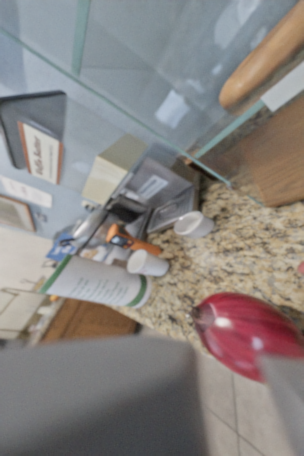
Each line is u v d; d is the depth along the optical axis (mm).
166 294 271
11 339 1257
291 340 89
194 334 187
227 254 220
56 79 358
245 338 92
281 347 86
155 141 455
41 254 1831
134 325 1417
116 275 298
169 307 247
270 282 157
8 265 1626
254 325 95
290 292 140
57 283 245
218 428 676
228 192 310
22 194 924
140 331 1450
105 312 1336
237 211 257
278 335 90
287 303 137
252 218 224
